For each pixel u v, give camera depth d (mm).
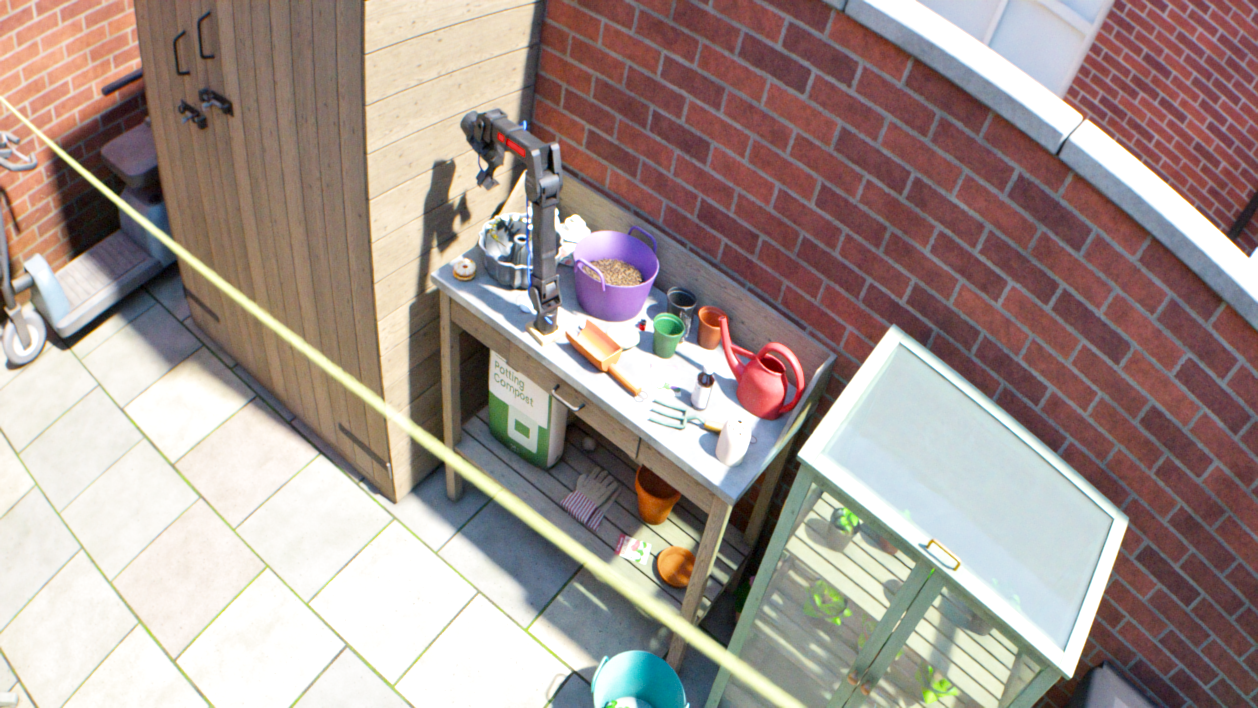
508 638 2474
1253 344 1504
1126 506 1940
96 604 1918
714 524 2033
